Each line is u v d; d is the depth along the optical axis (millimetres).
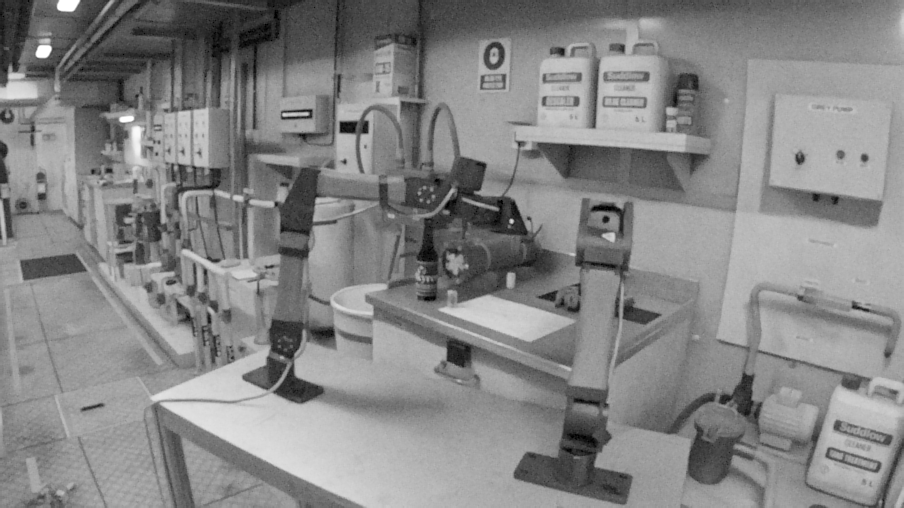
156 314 3414
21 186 7939
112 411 2293
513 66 1838
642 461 853
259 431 900
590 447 771
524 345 1160
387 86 2108
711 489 1076
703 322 1473
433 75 2117
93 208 5407
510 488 783
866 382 1143
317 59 2693
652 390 1353
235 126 2845
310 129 2660
